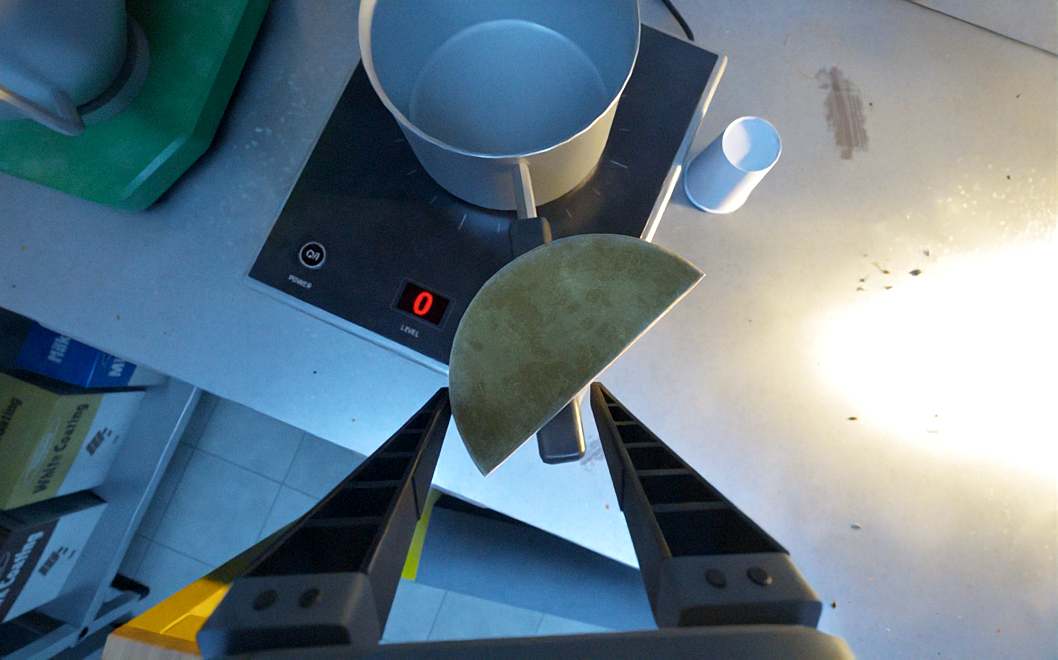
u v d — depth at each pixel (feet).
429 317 1.147
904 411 1.354
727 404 1.351
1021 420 1.354
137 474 3.532
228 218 1.395
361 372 1.351
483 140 1.177
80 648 3.552
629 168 1.194
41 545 3.108
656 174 1.193
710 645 0.244
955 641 1.288
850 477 1.333
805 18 1.482
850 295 1.388
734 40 1.471
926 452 1.342
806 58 1.467
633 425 0.519
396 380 1.349
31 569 3.116
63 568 3.373
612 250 0.641
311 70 1.447
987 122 1.450
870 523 1.320
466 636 4.048
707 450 1.337
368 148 1.193
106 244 1.383
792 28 1.478
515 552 3.331
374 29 0.924
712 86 1.240
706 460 1.334
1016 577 1.308
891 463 1.338
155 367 1.347
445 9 1.110
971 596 1.301
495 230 1.173
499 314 0.619
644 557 0.369
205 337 1.357
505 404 0.582
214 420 4.221
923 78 1.464
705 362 1.363
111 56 1.123
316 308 1.165
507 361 0.599
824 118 1.447
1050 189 1.429
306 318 1.366
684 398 1.352
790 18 1.481
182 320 1.362
